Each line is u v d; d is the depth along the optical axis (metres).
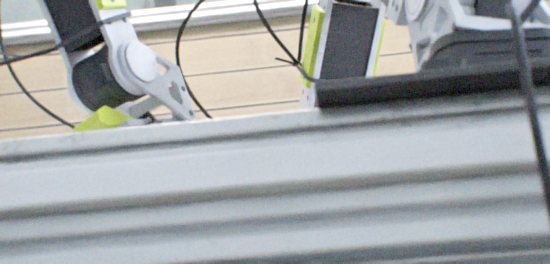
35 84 1.805
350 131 0.556
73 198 0.540
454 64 0.625
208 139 0.567
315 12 1.017
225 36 1.799
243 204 0.533
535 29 0.634
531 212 0.506
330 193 0.529
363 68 1.026
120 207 0.545
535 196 0.514
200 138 0.565
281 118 0.561
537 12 0.684
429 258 0.526
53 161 0.569
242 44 1.784
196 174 0.536
